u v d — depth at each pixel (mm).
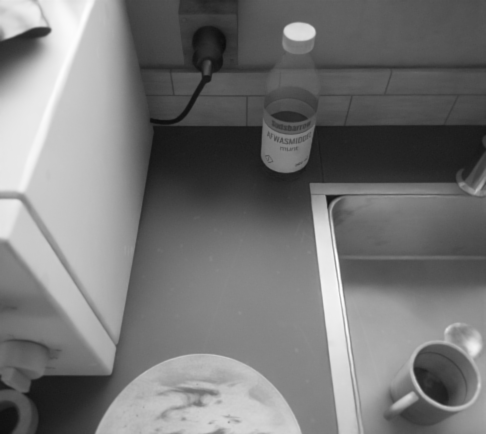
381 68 626
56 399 457
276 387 463
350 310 675
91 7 389
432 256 725
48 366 430
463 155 650
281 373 471
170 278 536
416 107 659
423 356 584
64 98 329
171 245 563
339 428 438
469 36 586
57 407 452
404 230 667
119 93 475
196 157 651
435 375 613
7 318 337
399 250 713
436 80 621
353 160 646
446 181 622
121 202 481
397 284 700
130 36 523
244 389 450
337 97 644
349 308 677
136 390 445
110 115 443
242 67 625
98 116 406
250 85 628
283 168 596
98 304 407
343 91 636
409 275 709
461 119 677
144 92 596
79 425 443
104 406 453
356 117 675
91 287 388
